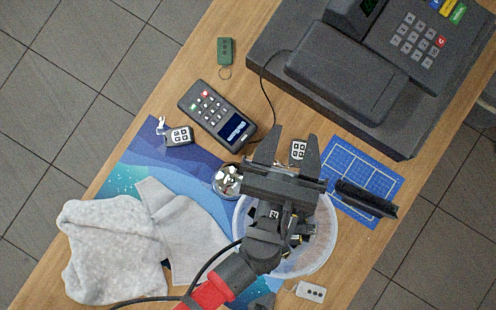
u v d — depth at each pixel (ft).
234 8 5.039
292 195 3.579
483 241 7.985
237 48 5.013
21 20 8.218
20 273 7.952
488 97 6.655
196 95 4.891
